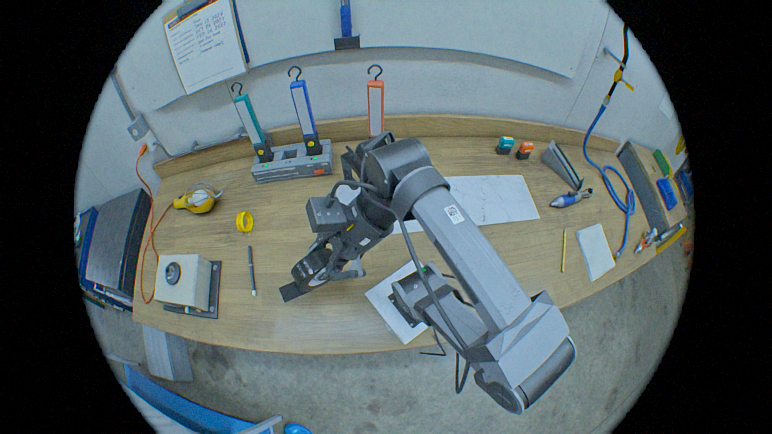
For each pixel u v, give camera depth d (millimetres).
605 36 347
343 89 649
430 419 1083
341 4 394
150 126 535
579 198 681
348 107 710
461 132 813
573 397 1005
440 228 226
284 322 533
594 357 1137
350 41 461
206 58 403
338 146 799
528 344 166
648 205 705
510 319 178
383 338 524
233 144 724
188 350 1178
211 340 487
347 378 1220
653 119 597
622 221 675
